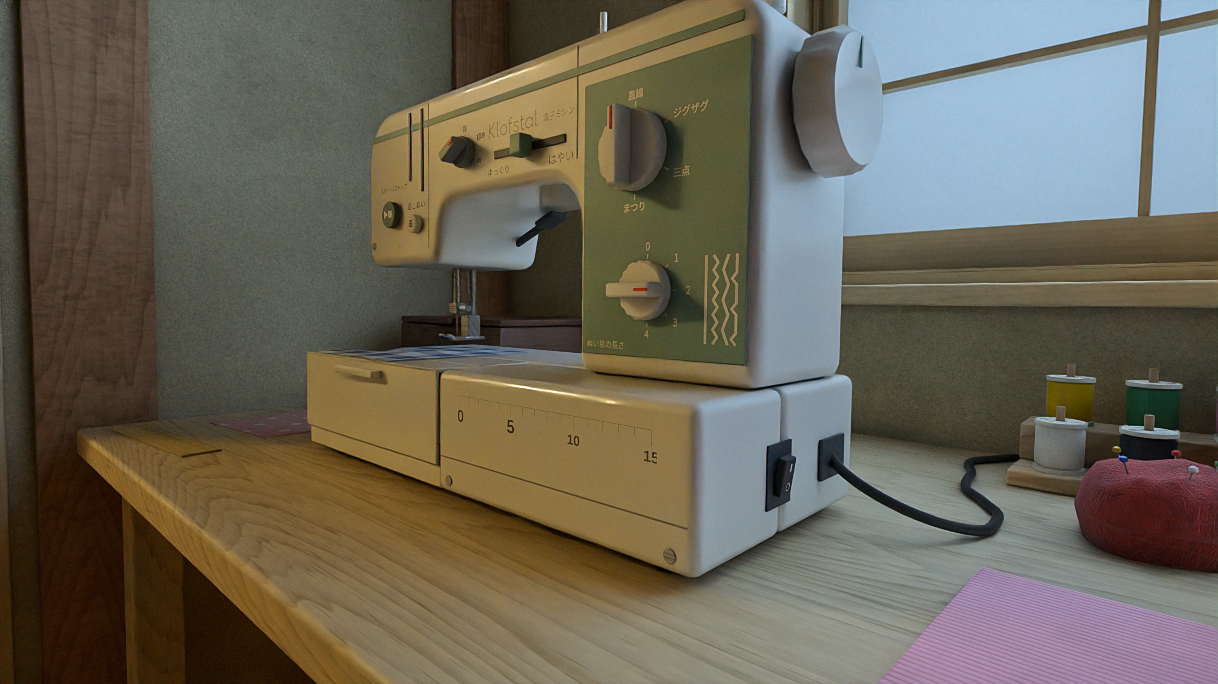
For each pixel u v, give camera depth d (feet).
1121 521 1.057
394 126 1.714
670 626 0.816
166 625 2.035
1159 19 1.745
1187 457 1.386
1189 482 1.035
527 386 1.123
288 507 1.273
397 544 1.084
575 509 1.045
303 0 2.582
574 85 1.247
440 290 3.116
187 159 2.307
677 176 1.081
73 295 2.057
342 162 2.729
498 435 1.179
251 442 1.859
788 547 1.090
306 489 1.397
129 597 2.005
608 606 0.869
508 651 0.753
